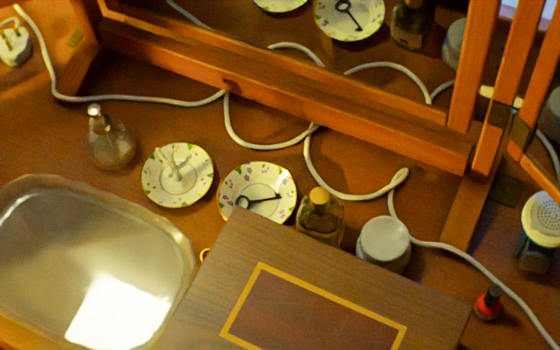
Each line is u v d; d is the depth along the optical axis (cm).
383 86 98.1
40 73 117.2
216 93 113.9
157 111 113.1
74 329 99.7
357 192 106.1
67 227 105.9
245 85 107.6
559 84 76.6
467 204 101.0
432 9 80.7
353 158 108.3
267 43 100.9
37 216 106.9
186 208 106.3
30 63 118.1
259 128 111.1
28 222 106.5
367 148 108.9
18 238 105.6
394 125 101.9
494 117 88.6
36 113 114.1
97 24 112.5
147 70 116.3
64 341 99.0
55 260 103.9
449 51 85.8
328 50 96.2
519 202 104.3
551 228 90.2
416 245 102.4
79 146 111.3
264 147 109.0
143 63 116.9
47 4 123.0
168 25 106.6
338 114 103.7
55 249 104.6
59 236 105.4
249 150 109.6
